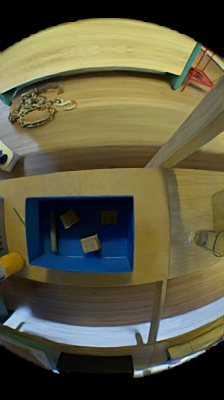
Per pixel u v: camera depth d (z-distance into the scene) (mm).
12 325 596
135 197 358
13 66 414
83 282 335
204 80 649
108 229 348
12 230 351
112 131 749
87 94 790
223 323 277
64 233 347
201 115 141
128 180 363
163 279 332
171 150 270
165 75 828
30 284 655
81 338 601
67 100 786
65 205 355
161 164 342
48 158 736
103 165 727
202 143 194
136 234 348
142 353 287
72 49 426
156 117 762
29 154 742
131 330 611
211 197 356
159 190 360
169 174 364
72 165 729
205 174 364
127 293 650
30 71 516
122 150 735
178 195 358
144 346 294
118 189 361
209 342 219
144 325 615
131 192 360
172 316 617
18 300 636
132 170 366
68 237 346
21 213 356
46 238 346
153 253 342
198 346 225
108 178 364
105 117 762
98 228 348
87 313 634
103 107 772
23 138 757
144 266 338
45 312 630
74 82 812
